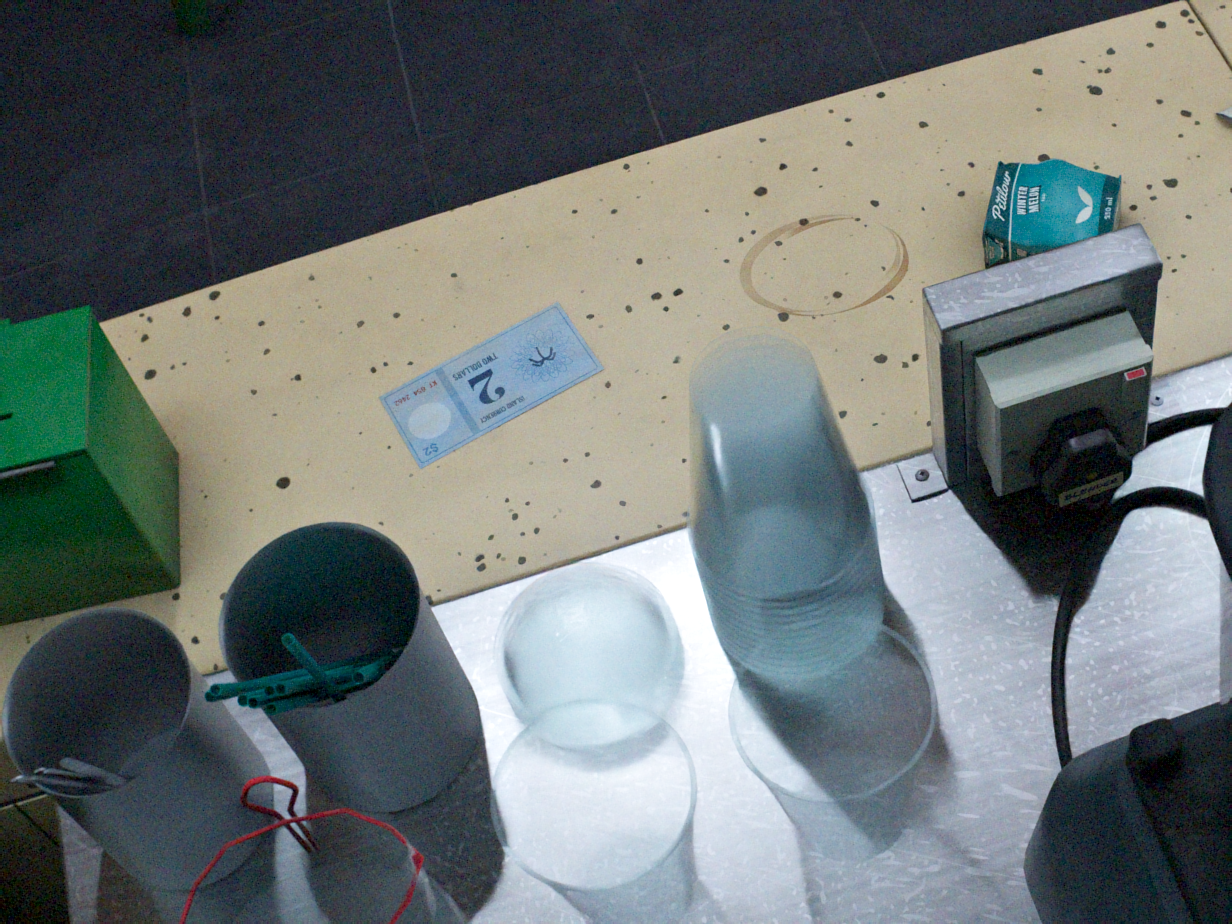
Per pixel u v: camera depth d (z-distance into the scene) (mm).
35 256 2420
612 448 1139
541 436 1148
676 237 1227
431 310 1210
